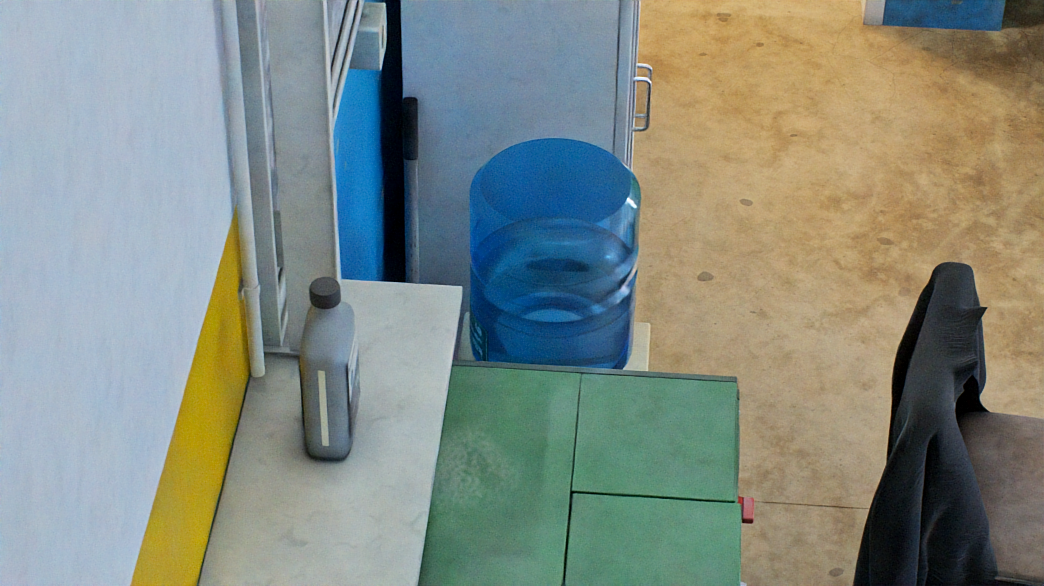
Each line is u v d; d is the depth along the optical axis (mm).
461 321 4513
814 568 4955
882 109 6215
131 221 2291
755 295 5631
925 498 4135
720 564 2842
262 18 2853
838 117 6186
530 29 4077
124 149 2243
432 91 4177
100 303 2183
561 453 2986
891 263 5728
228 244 2818
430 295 3142
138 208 2319
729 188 5950
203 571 2758
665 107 6214
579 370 3106
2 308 1855
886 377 5413
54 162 1987
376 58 3782
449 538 2871
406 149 4213
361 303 3129
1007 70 6357
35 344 1961
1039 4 6605
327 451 2884
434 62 4137
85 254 2114
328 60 2752
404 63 4144
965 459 4132
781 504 5098
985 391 5379
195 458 2690
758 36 6472
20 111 1873
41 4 1917
